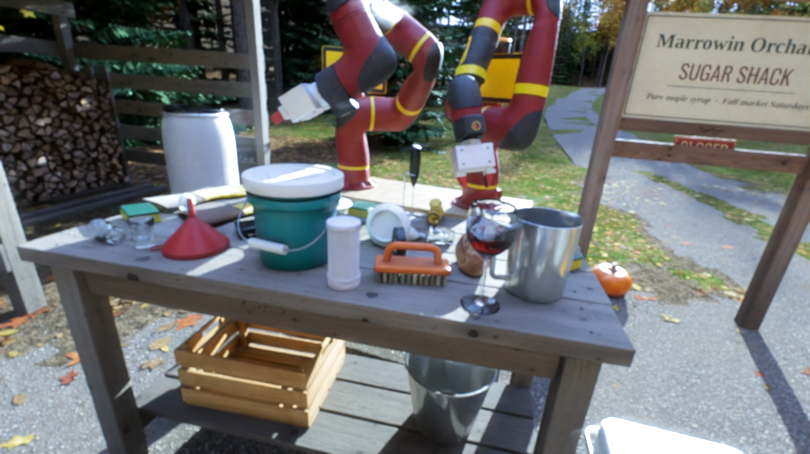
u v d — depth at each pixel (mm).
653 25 1796
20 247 809
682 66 1829
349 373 1280
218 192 1237
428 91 1270
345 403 1156
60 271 847
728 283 2736
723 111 1860
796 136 1830
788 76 1763
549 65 1104
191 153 2709
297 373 987
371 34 754
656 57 1837
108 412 992
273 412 1052
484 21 1134
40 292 1866
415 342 748
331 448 1008
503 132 1176
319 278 770
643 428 1024
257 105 3451
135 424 1062
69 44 3659
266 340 1346
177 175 2766
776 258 2010
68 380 1456
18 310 1826
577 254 908
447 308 696
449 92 1009
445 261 794
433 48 1093
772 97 1803
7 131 2988
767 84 1789
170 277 755
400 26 1069
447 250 956
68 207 3221
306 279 762
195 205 1095
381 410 1141
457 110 993
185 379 1063
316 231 777
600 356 629
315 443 1019
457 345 732
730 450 977
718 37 1764
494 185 1407
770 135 1849
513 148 1194
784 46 1729
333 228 686
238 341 1330
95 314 906
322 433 1050
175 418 1069
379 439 1045
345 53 776
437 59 1119
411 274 818
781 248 1989
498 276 743
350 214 1161
